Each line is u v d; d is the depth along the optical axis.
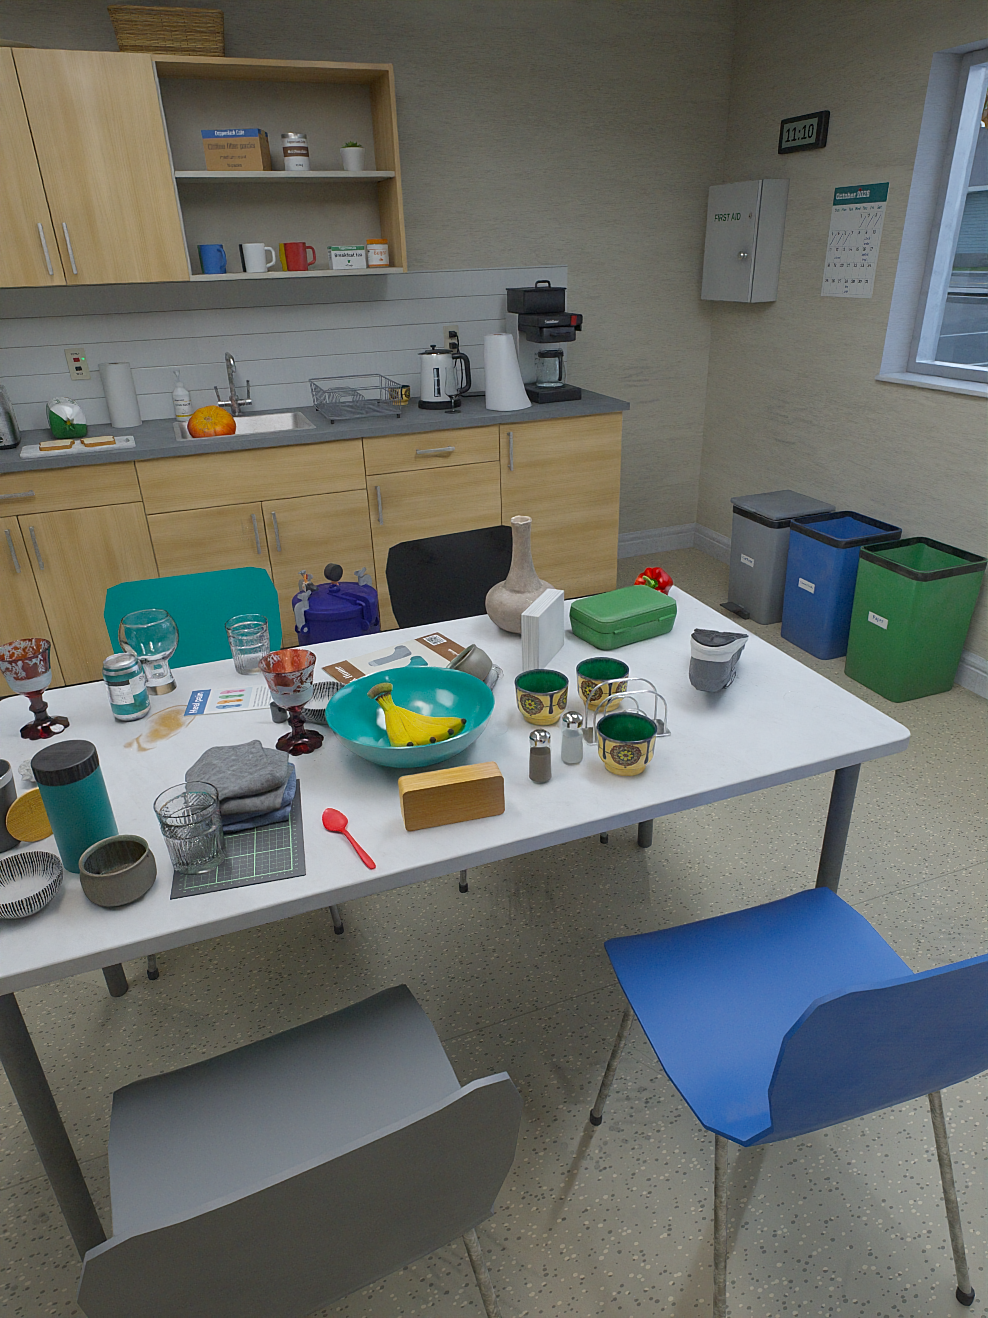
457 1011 1.859
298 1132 1.136
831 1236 1.423
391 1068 1.215
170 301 3.297
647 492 4.409
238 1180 1.082
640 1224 1.448
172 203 2.901
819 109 3.285
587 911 2.125
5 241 2.783
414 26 3.224
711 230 3.788
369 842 1.216
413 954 2.013
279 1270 0.806
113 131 2.768
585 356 3.990
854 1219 1.446
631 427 4.225
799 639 3.435
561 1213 1.468
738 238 3.628
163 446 2.955
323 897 1.131
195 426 3.275
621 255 3.858
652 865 2.274
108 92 2.724
